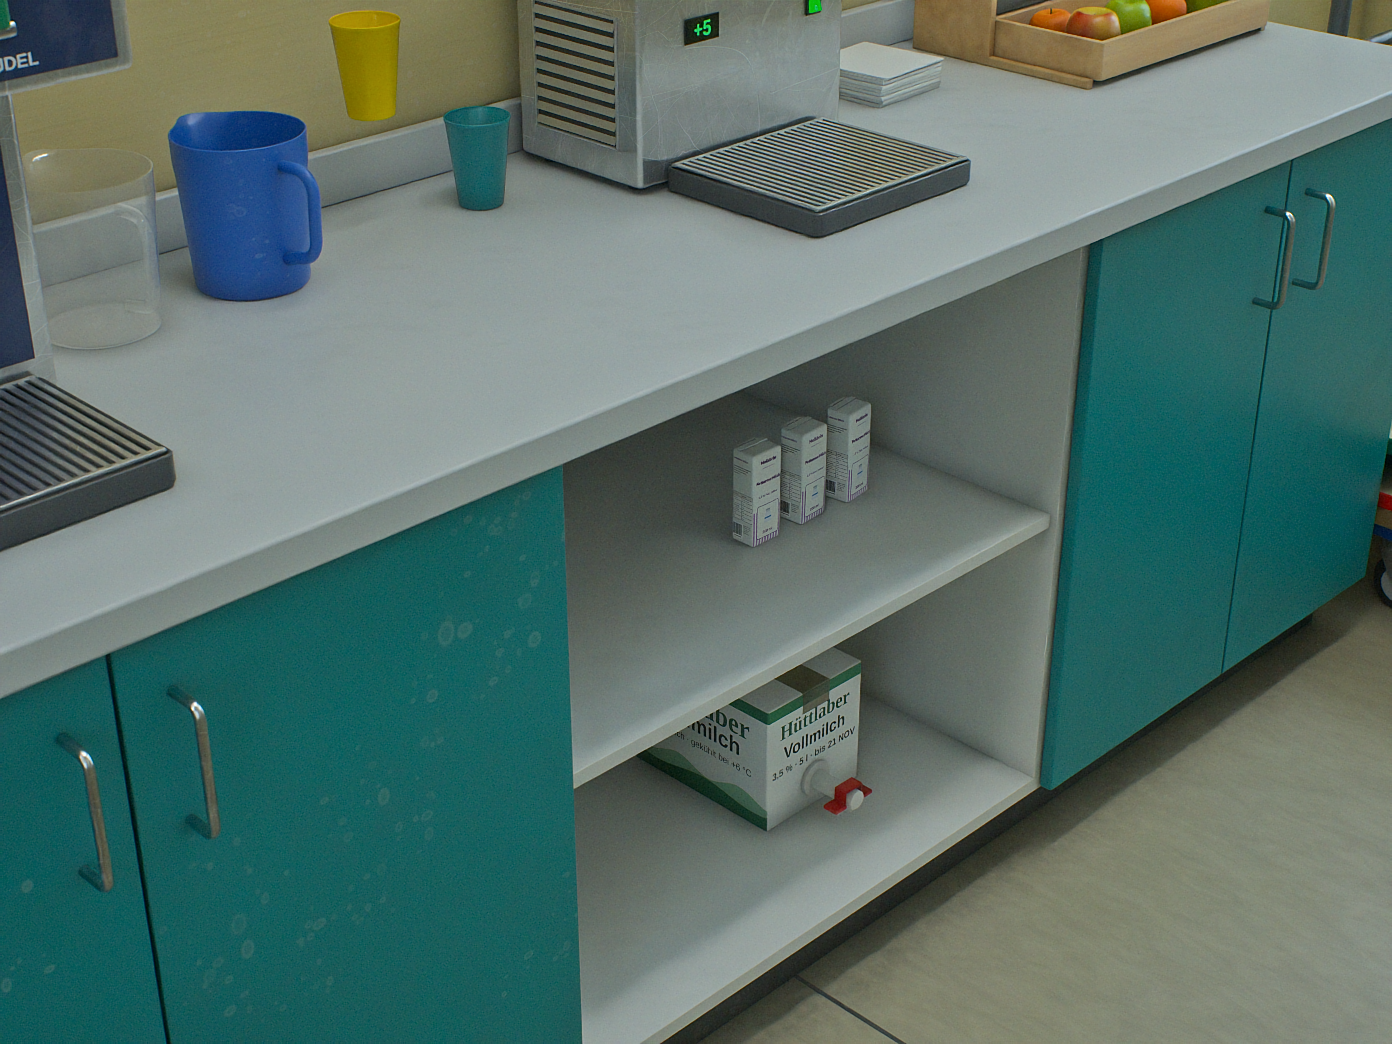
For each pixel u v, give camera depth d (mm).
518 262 2104
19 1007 1577
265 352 1900
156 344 1917
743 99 2345
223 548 1566
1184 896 2630
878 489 2541
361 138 2276
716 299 2013
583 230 2188
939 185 2275
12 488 1642
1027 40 2703
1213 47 2829
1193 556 2719
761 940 2369
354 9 2221
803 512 2451
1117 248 2333
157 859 1626
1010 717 2645
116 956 1629
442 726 1806
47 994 1592
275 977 1763
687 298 2015
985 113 2559
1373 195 2742
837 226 2173
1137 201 2292
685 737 2605
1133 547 2594
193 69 2106
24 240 1733
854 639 2809
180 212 2125
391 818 1799
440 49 2322
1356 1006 2446
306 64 2201
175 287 2045
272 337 1931
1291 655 3147
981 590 2606
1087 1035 2403
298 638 1653
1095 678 2638
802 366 2703
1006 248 2142
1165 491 2604
